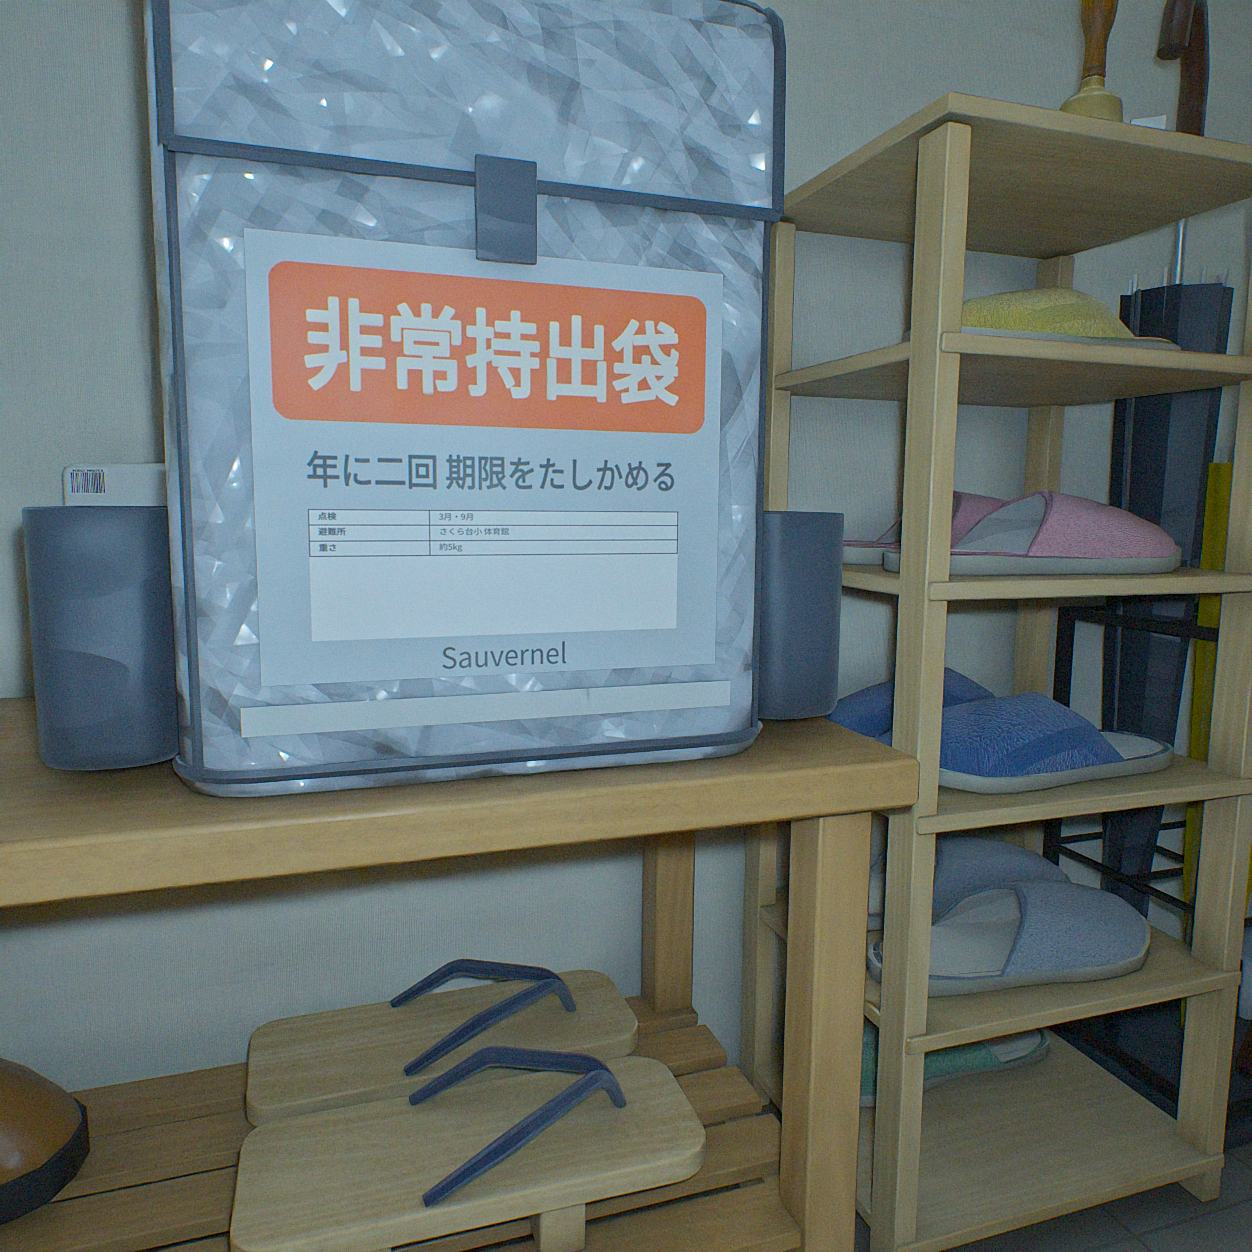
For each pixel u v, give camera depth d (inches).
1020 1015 27.37
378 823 17.81
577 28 18.31
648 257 19.43
